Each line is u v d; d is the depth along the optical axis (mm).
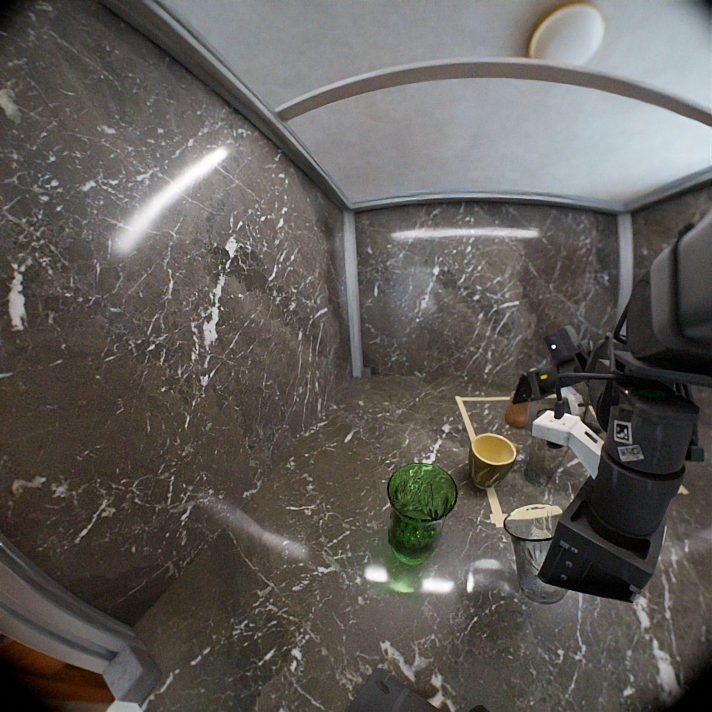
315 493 315
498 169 1401
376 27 370
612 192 1119
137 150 111
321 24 345
